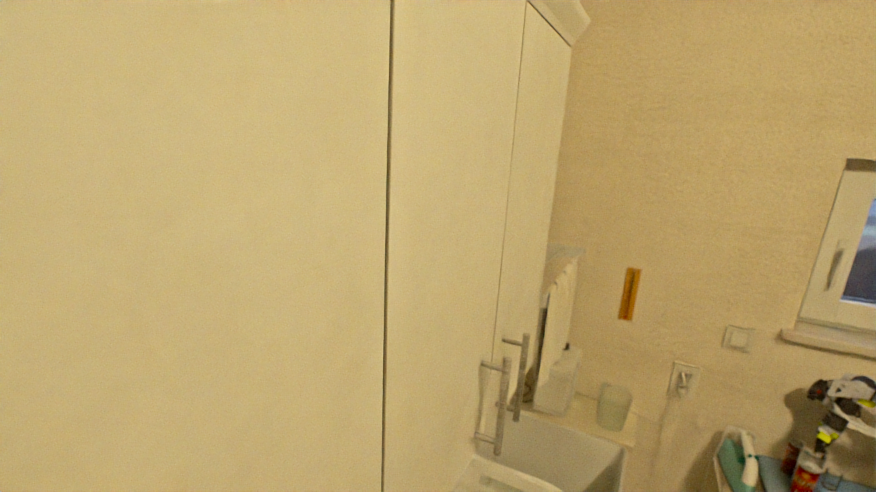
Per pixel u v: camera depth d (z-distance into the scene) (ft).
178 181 0.606
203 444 0.719
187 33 0.581
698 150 4.679
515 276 2.314
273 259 0.789
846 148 4.107
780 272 4.574
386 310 1.187
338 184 0.913
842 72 4.000
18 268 0.464
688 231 4.899
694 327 5.092
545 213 2.691
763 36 4.210
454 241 1.509
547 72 2.189
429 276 1.380
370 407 1.193
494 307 2.071
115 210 0.540
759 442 5.034
